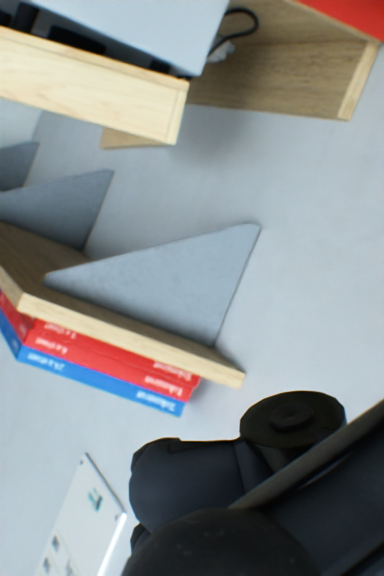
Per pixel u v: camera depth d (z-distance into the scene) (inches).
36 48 59.72
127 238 92.58
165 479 5.47
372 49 61.82
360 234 56.75
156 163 92.53
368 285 54.24
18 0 61.61
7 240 84.77
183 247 66.96
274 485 4.12
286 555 3.82
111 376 63.13
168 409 64.14
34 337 61.65
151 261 66.61
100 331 60.42
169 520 5.47
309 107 65.72
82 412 87.37
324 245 59.93
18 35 59.40
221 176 77.70
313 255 60.70
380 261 54.00
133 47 61.85
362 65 61.82
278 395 5.77
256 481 5.45
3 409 110.08
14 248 80.83
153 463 5.52
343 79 62.79
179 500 5.44
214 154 80.55
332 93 63.48
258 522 3.92
